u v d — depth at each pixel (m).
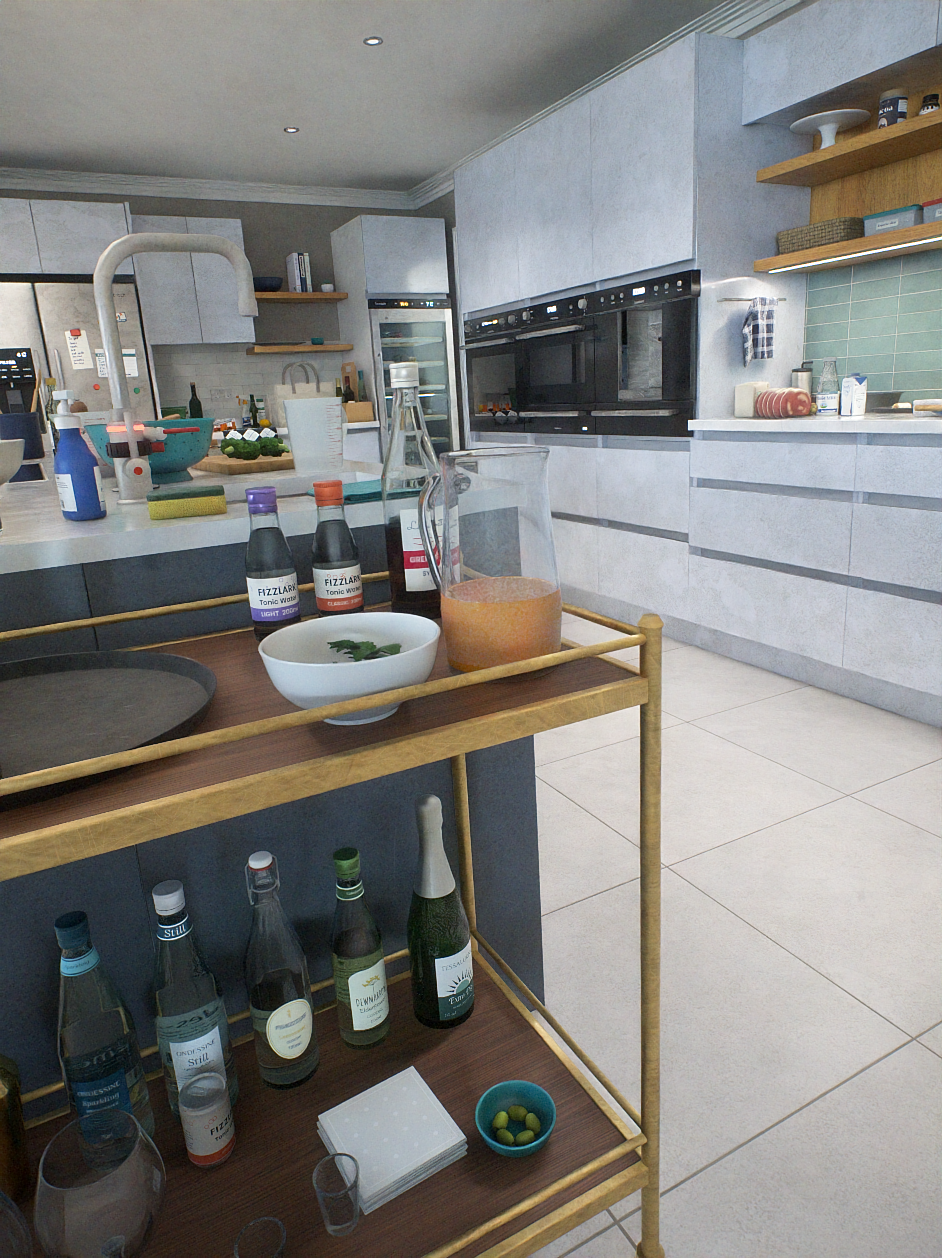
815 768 2.273
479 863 1.317
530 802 1.340
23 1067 1.042
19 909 0.999
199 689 0.771
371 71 3.676
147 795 0.572
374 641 0.760
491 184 4.010
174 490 1.072
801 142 3.067
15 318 4.417
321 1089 1.015
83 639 0.968
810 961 1.528
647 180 3.073
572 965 1.554
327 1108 0.987
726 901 1.718
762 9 3.171
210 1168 0.918
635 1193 1.109
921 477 2.328
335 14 3.115
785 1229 1.051
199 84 3.708
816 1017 1.394
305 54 3.456
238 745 0.648
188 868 1.089
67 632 0.958
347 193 5.726
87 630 0.968
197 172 5.079
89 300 4.561
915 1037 1.342
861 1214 1.064
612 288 3.356
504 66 3.708
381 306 5.431
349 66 3.607
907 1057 1.302
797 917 1.654
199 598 1.022
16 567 0.911
